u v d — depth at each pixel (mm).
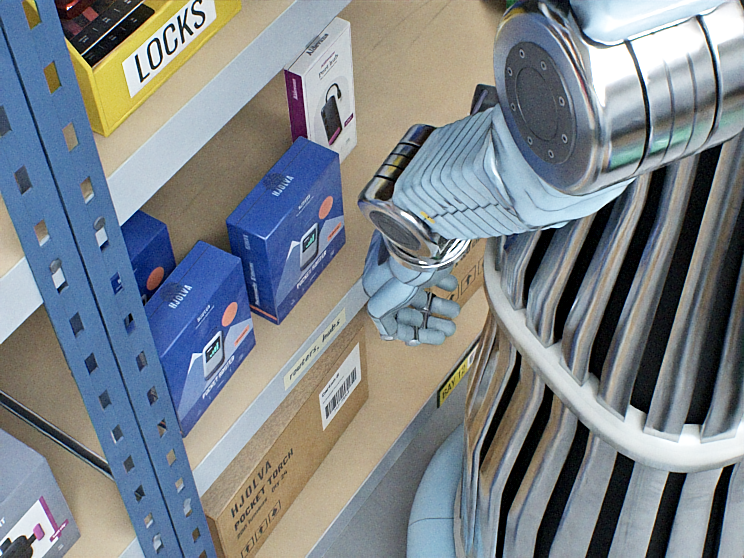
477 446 1216
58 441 1193
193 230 1338
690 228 877
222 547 1450
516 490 1203
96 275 885
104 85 845
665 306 922
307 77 1231
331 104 1303
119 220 883
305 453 1554
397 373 1698
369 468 1616
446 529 1465
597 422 1003
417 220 839
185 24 892
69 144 871
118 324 939
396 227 854
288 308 1265
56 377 1237
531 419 1114
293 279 1245
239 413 1206
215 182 1377
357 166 1383
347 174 1377
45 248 822
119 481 1051
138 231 1166
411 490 1762
